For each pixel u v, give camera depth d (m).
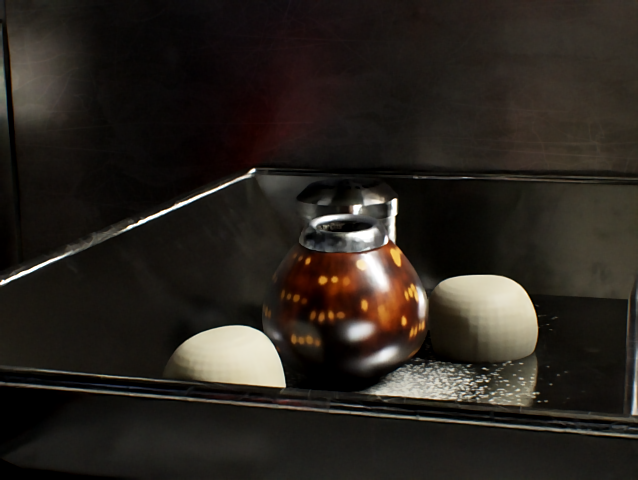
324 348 0.723
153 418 0.550
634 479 0.504
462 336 0.790
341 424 0.517
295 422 0.524
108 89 1.110
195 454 0.573
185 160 1.101
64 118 1.128
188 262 0.888
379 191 0.915
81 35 1.107
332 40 1.042
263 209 1.038
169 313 0.824
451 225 1.001
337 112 1.053
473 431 0.498
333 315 0.720
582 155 1.002
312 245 0.738
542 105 1.003
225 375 0.680
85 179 1.133
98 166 1.127
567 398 0.728
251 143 1.081
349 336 0.720
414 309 0.738
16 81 1.135
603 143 0.995
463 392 0.742
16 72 1.133
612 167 0.997
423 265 0.988
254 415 0.526
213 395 0.519
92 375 0.537
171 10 1.078
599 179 0.988
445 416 0.491
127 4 1.089
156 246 0.871
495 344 0.788
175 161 1.104
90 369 0.722
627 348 0.610
